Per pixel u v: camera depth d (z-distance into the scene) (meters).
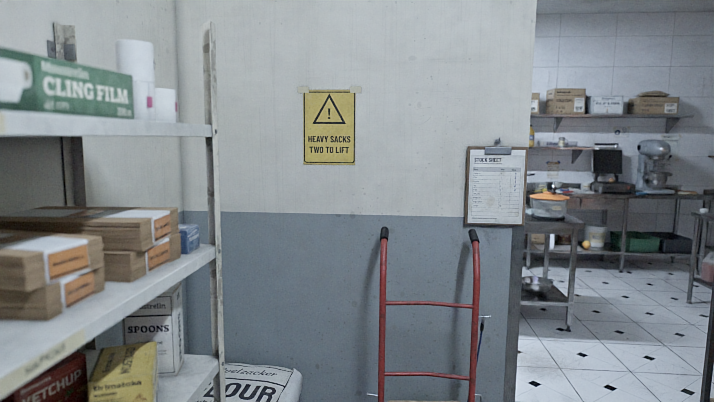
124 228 0.953
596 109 5.571
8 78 0.634
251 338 2.060
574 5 5.353
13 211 1.118
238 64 1.913
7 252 0.741
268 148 1.946
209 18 1.900
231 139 1.955
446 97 1.854
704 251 5.842
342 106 1.893
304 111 1.910
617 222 5.970
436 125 1.872
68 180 1.293
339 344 2.026
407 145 1.892
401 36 1.840
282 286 2.017
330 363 2.041
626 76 5.740
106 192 1.475
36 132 0.632
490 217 1.879
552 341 3.593
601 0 5.152
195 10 1.901
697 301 4.511
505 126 1.848
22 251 0.749
